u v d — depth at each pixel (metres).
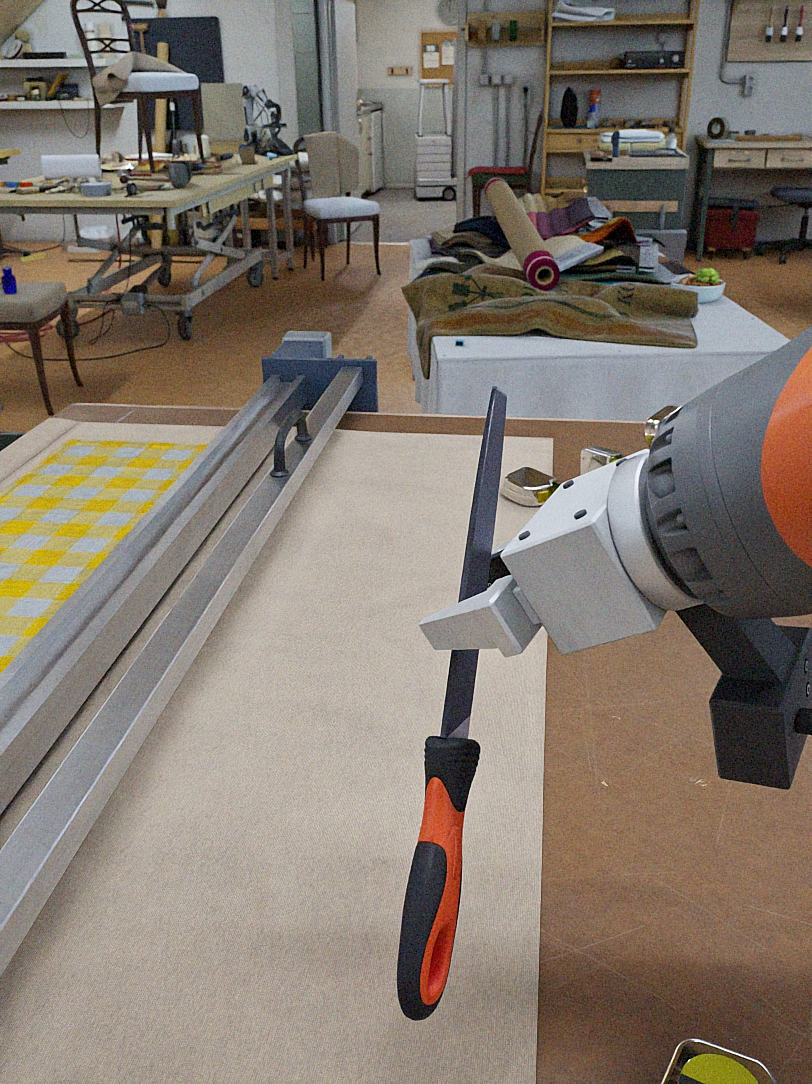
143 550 0.960
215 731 0.762
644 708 0.785
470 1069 0.507
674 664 0.841
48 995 0.548
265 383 1.413
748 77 7.096
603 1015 0.535
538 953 0.571
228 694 0.806
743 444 0.367
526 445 1.314
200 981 0.557
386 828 0.666
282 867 0.635
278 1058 0.514
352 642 0.878
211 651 0.862
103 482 1.216
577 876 0.626
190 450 1.311
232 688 0.814
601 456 1.143
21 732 0.689
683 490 0.387
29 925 0.540
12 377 4.788
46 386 4.222
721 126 7.023
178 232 7.920
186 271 7.122
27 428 4.120
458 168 7.668
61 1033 0.527
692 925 0.590
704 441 0.382
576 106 7.177
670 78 7.207
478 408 2.413
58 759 0.731
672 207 4.874
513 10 7.154
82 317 5.889
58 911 0.601
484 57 7.293
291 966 0.566
